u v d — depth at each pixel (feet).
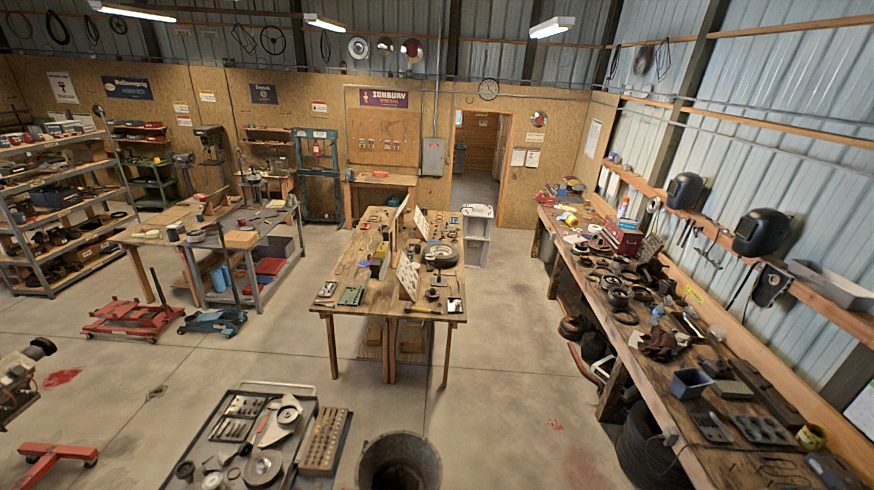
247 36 18.152
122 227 19.524
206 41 18.679
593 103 18.232
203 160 21.193
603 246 12.945
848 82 7.004
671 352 8.451
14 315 12.890
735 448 6.426
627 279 11.434
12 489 7.474
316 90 19.098
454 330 13.470
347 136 20.133
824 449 6.505
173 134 20.566
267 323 13.248
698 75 11.057
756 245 7.901
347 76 18.707
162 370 11.066
